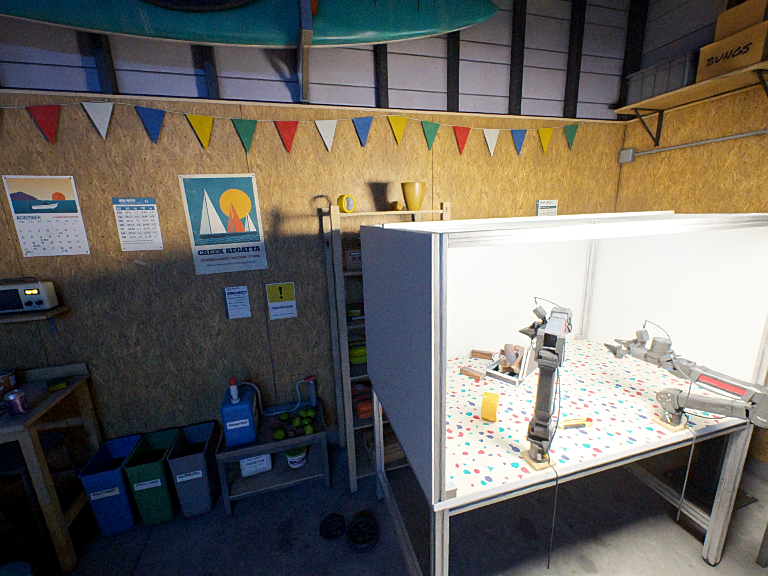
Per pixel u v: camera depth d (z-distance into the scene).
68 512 1.716
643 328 1.359
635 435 1.279
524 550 1.702
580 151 2.609
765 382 1.357
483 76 2.361
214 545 1.788
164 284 1.975
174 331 2.045
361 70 2.125
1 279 1.697
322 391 2.414
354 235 2.239
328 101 2.109
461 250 1.869
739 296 1.435
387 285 1.271
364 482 2.171
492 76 2.380
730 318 1.473
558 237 0.925
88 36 1.720
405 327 1.100
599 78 2.632
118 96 1.729
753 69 1.720
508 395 1.585
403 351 1.149
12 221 1.714
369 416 2.074
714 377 1.169
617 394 1.559
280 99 2.030
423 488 1.096
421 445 1.055
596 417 1.396
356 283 2.314
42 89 1.721
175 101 1.802
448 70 2.261
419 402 1.033
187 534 1.856
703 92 2.054
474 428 1.355
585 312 2.173
